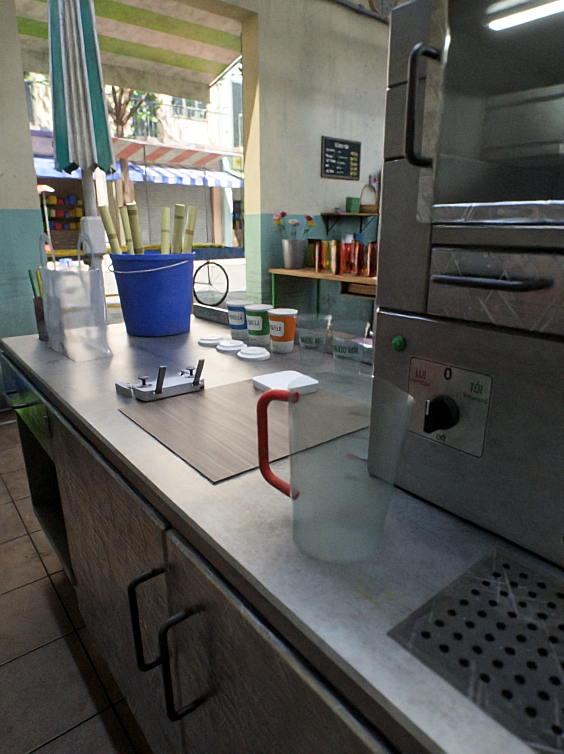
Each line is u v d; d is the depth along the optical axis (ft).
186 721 2.283
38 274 4.596
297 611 1.408
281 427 2.696
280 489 1.813
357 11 13.440
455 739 1.044
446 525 1.819
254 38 11.920
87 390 3.333
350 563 1.612
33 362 4.030
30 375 3.866
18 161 9.274
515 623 1.354
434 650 1.269
